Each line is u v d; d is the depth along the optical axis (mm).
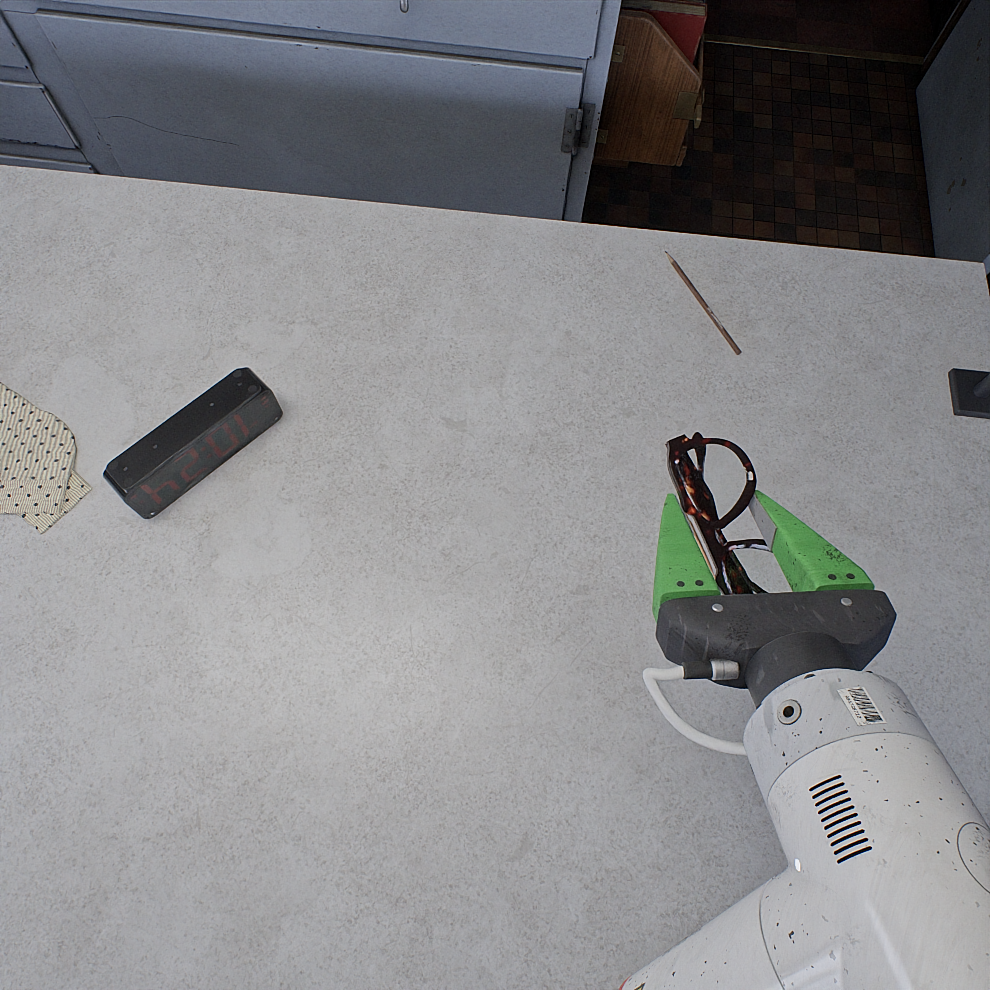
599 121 1307
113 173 1474
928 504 860
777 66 2228
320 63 1173
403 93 1204
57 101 1326
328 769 741
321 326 932
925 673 788
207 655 779
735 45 2258
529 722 761
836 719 327
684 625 405
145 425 876
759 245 994
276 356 915
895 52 2262
